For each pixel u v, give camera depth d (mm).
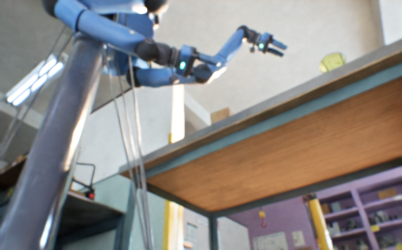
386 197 5201
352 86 799
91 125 2714
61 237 1940
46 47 3578
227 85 4331
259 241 6135
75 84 821
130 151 2079
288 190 1430
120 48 811
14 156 5668
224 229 5542
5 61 3712
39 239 555
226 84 4312
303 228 5745
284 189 1416
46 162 649
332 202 6101
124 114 2432
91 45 949
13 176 2964
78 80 835
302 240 5636
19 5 3096
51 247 609
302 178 1320
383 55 736
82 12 782
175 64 846
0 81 3996
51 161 656
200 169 1191
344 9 3370
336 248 5242
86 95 829
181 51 837
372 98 866
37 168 633
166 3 1026
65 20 783
